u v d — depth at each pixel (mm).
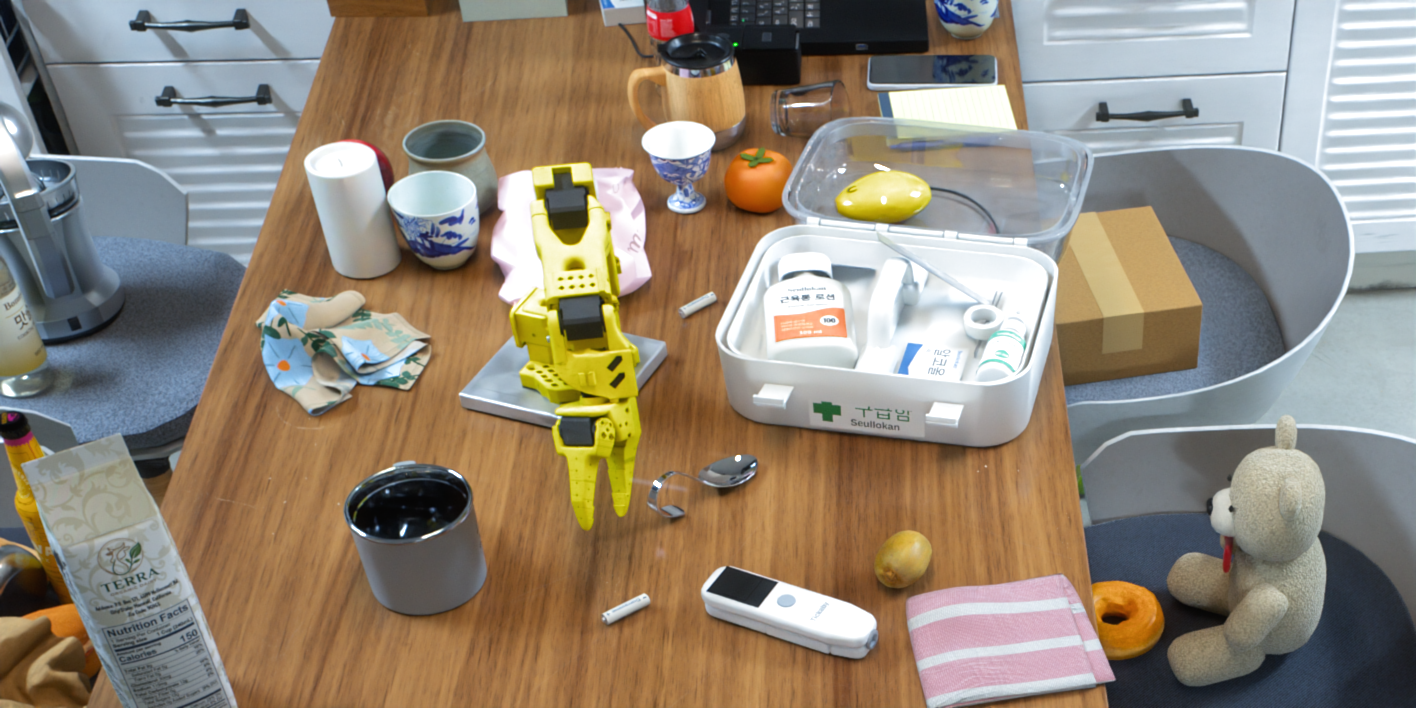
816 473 1860
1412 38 3037
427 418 1912
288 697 1646
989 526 1809
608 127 2298
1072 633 1699
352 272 2066
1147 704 1990
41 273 2309
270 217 2154
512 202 2111
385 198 2046
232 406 1920
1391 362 3256
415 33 2446
